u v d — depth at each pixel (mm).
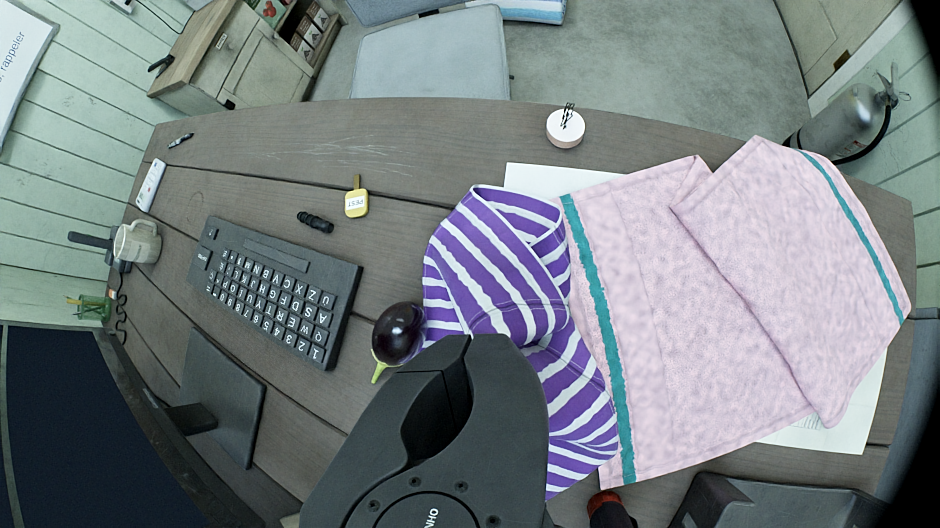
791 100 570
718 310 184
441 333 295
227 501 212
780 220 164
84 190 986
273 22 1256
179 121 717
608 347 224
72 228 955
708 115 750
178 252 551
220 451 393
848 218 118
